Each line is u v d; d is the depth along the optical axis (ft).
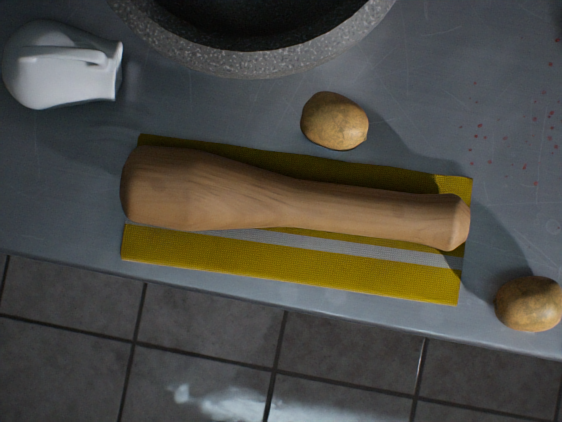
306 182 2.773
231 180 2.721
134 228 2.885
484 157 2.922
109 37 2.959
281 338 5.661
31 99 2.780
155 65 2.951
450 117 2.932
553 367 5.632
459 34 2.952
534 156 2.921
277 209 2.740
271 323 5.664
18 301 5.682
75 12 2.966
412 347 5.649
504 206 2.910
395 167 2.894
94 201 2.919
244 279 2.898
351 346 5.653
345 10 2.501
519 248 2.900
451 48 2.949
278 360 5.651
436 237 2.756
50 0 2.969
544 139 2.925
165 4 2.667
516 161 2.921
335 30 2.482
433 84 2.941
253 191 2.727
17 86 2.764
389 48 2.950
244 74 2.511
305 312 2.895
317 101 2.795
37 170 2.928
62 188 2.923
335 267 2.871
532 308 2.727
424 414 5.617
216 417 5.624
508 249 2.900
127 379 5.648
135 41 2.957
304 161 2.898
